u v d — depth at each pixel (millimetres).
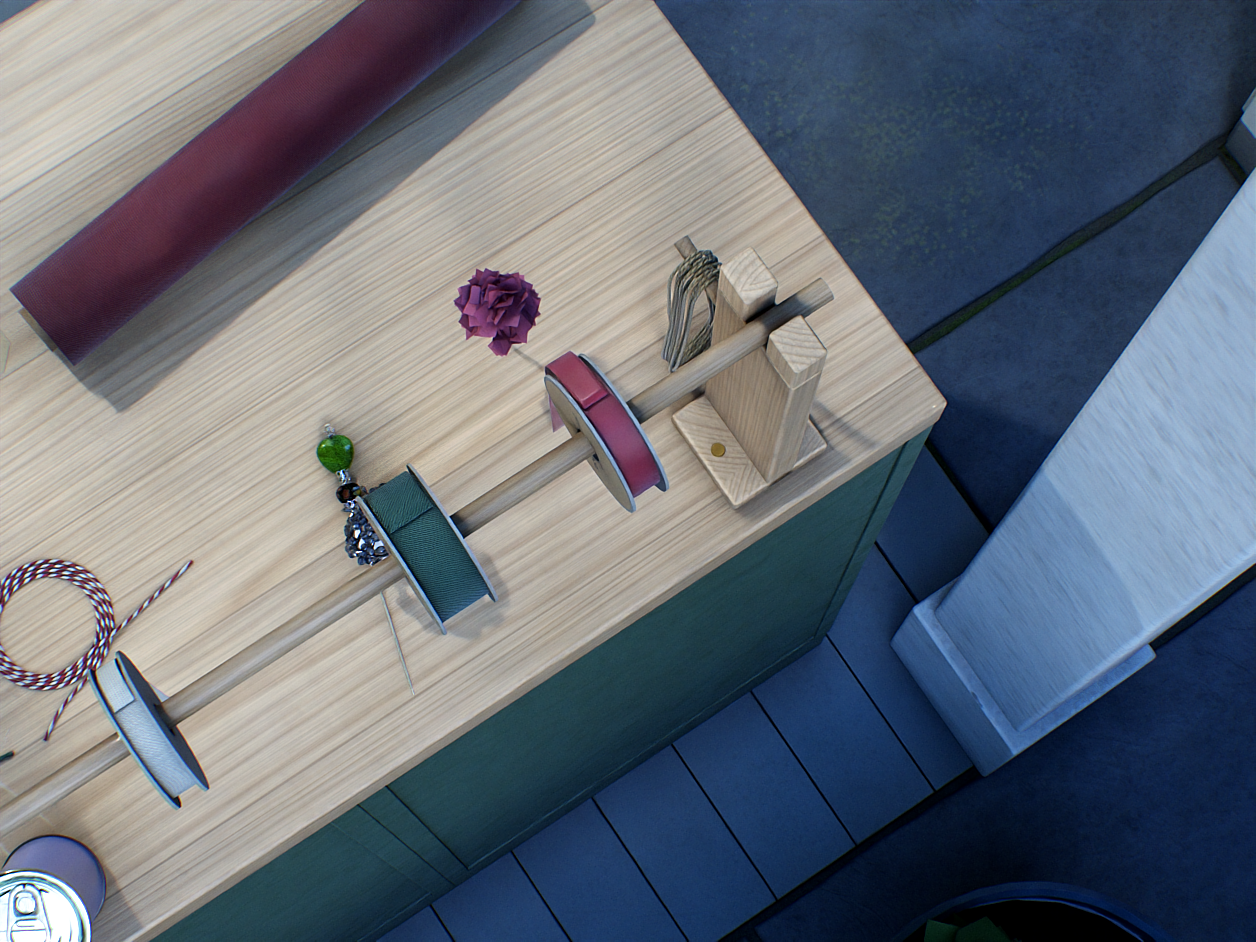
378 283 1242
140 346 1233
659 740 1886
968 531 2030
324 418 1224
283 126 1207
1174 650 2005
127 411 1225
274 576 1203
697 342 1230
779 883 1956
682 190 1256
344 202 1253
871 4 2151
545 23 1279
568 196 1254
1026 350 2070
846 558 1584
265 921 1424
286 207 1252
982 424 2053
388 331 1236
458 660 1193
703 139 1263
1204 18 2150
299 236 1248
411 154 1260
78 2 1282
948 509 2035
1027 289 2084
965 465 2044
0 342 1233
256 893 1299
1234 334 997
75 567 1203
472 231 1249
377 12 1223
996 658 1735
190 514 1211
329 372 1230
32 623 1197
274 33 1277
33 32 1277
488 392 1228
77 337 1191
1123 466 1228
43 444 1220
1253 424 1036
